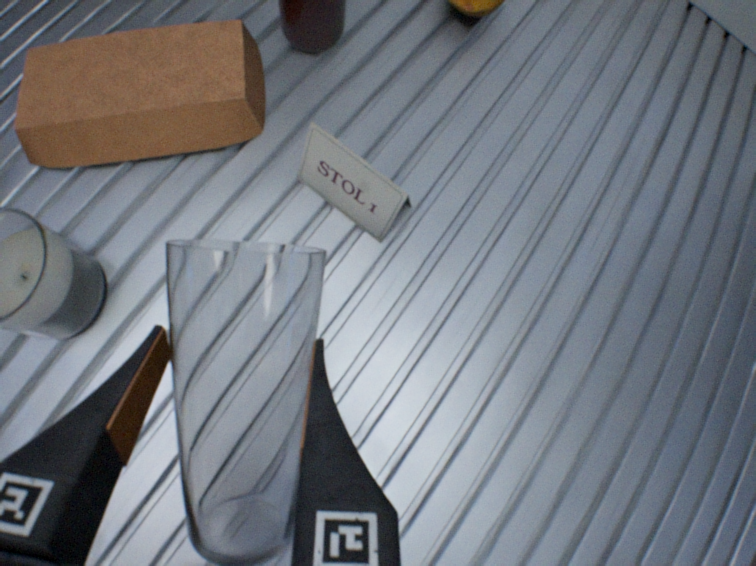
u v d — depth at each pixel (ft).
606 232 1.341
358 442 1.137
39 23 1.322
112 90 1.137
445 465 1.132
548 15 1.567
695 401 1.228
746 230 1.422
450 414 1.143
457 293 1.273
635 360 1.243
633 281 1.320
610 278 1.300
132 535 0.977
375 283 1.213
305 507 0.421
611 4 1.638
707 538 1.120
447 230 1.284
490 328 1.216
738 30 1.680
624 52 1.568
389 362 1.162
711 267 1.359
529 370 1.197
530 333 1.226
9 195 1.157
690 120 1.521
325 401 0.546
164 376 1.087
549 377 1.198
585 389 1.201
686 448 1.187
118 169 1.219
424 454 1.109
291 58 1.377
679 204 1.408
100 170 1.209
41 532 0.351
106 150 1.166
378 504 0.433
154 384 0.600
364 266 1.222
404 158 1.324
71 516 0.388
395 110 1.366
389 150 1.326
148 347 0.585
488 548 1.077
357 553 0.388
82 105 1.114
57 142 1.127
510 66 1.471
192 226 1.197
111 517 0.980
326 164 1.162
